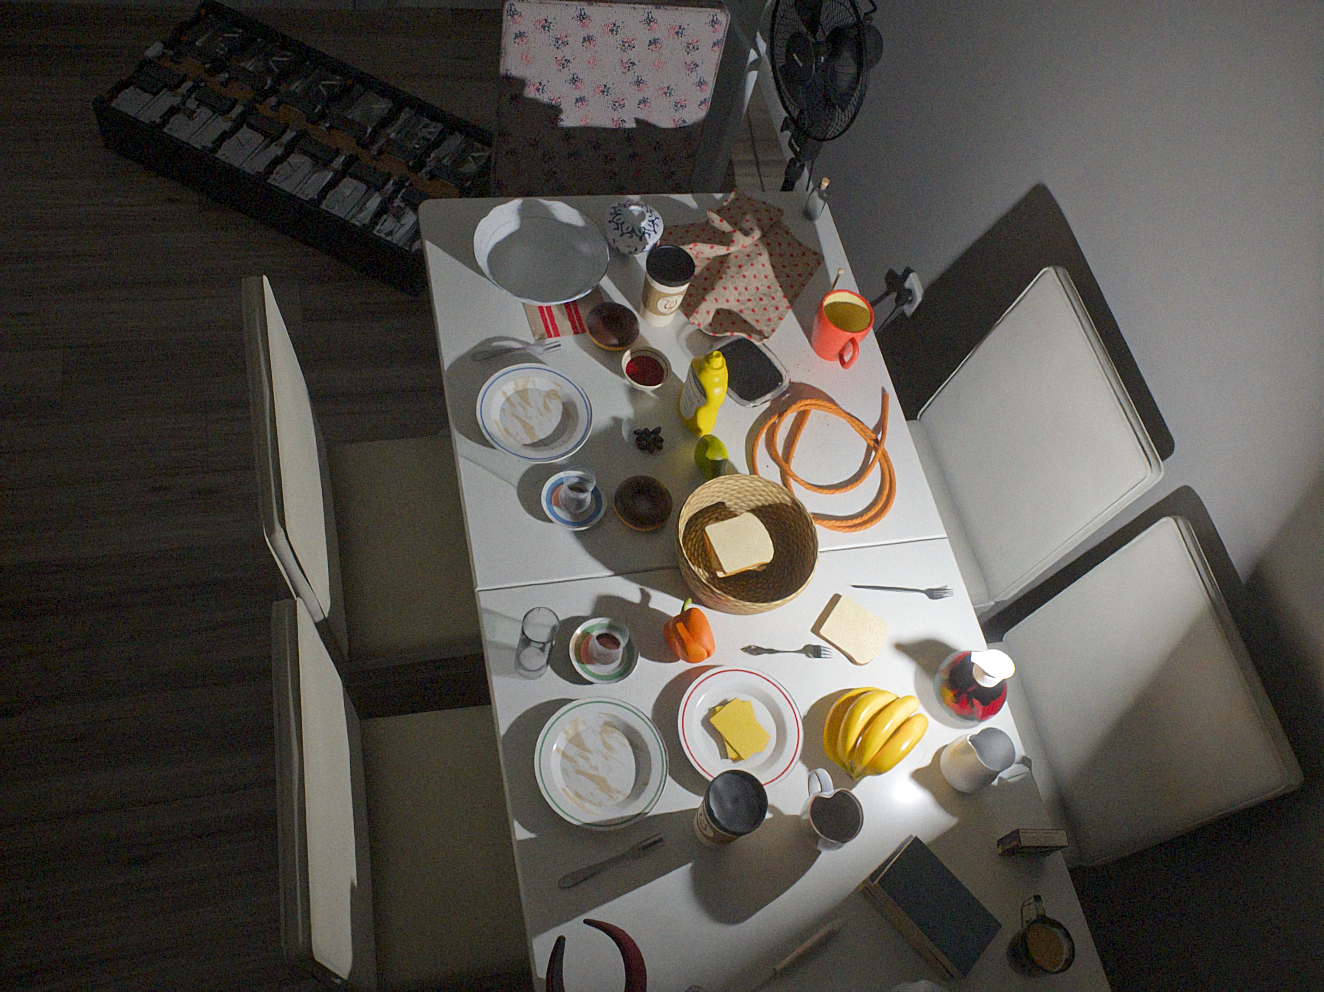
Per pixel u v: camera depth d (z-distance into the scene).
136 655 2.479
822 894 1.754
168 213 3.059
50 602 2.497
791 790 1.825
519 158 2.590
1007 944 1.774
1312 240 1.766
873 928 1.744
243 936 2.256
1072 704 2.200
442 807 1.992
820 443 2.168
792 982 1.682
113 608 2.518
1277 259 1.834
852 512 2.107
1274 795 1.811
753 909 1.722
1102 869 2.420
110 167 3.095
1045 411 2.243
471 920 1.916
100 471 2.667
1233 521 1.975
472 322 2.144
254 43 3.232
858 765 1.811
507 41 2.358
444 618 2.167
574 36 2.372
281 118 3.118
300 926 1.397
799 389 2.221
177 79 3.095
